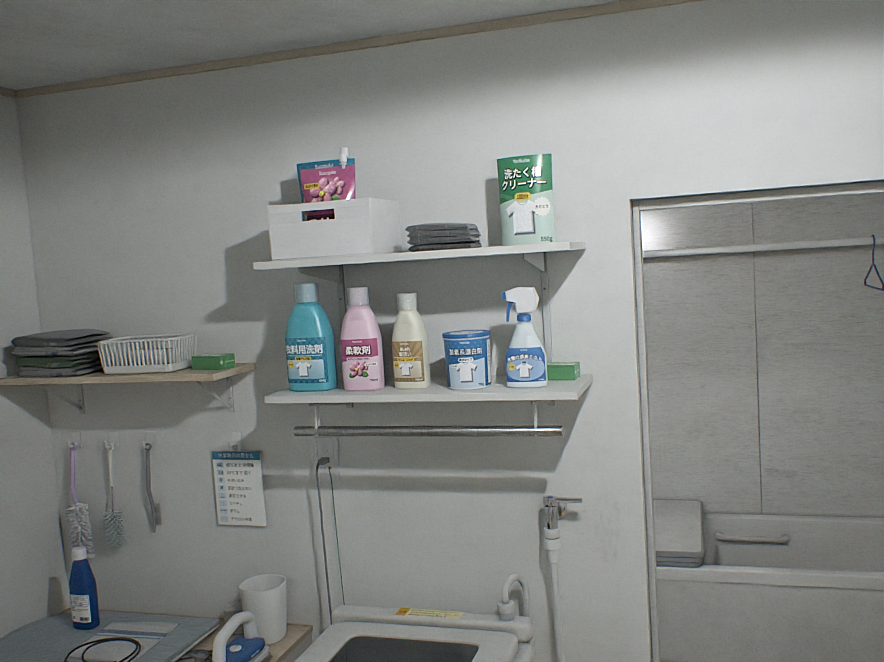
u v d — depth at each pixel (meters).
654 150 1.991
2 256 2.422
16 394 2.453
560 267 2.082
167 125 2.356
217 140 2.316
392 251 2.086
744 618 3.373
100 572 2.578
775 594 3.328
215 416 2.406
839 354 3.851
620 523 2.104
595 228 2.048
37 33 1.928
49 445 2.567
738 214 3.914
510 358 1.929
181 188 2.363
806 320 3.876
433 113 2.135
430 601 2.273
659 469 4.136
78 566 2.359
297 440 2.339
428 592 2.272
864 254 3.780
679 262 4.011
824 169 1.891
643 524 2.088
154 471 2.485
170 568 2.503
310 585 2.373
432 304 2.187
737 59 1.919
